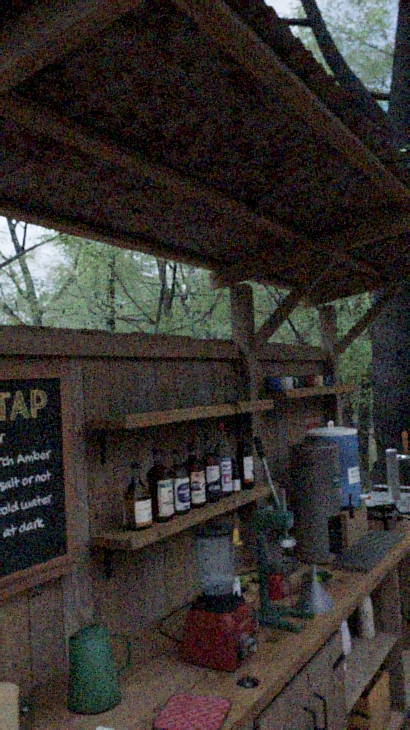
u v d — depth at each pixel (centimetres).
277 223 249.6
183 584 249.9
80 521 202.0
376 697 279.4
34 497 184.4
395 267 386.4
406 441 418.2
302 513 292.6
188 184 193.1
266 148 185.8
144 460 233.4
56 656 189.2
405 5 648.3
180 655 199.3
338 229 285.4
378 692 282.4
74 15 99.2
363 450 1031.3
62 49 105.2
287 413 349.0
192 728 154.5
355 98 647.2
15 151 163.7
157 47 129.6
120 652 204.1
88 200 204.4
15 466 179.1
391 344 583.1
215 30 119.9
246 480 271.9
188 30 125.9
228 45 125.4
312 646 203.7
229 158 187.0
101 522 210.6
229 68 139.6
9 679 173.7
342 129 172.3
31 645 181.2
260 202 232.1
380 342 591.4
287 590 255.8
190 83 144.1
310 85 155.0
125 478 223.1
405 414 561.2
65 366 197.9
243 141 177.3
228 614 188.5
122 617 216.6
